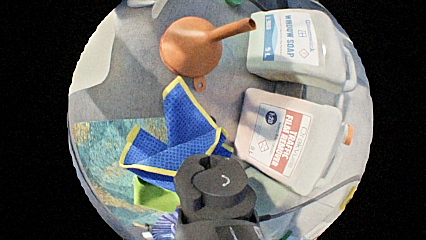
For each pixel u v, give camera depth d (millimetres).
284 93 362
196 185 77
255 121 272
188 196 63
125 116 145
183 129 207
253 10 233
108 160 129
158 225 225
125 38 104
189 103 206
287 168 205
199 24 138
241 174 101
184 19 138
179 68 167
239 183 85
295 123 199
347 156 185
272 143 237
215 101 247
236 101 285
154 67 155
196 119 223
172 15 135
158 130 186
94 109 103
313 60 147
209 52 158
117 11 54
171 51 146
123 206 149
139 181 174
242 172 105
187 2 136
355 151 155
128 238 141
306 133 180
